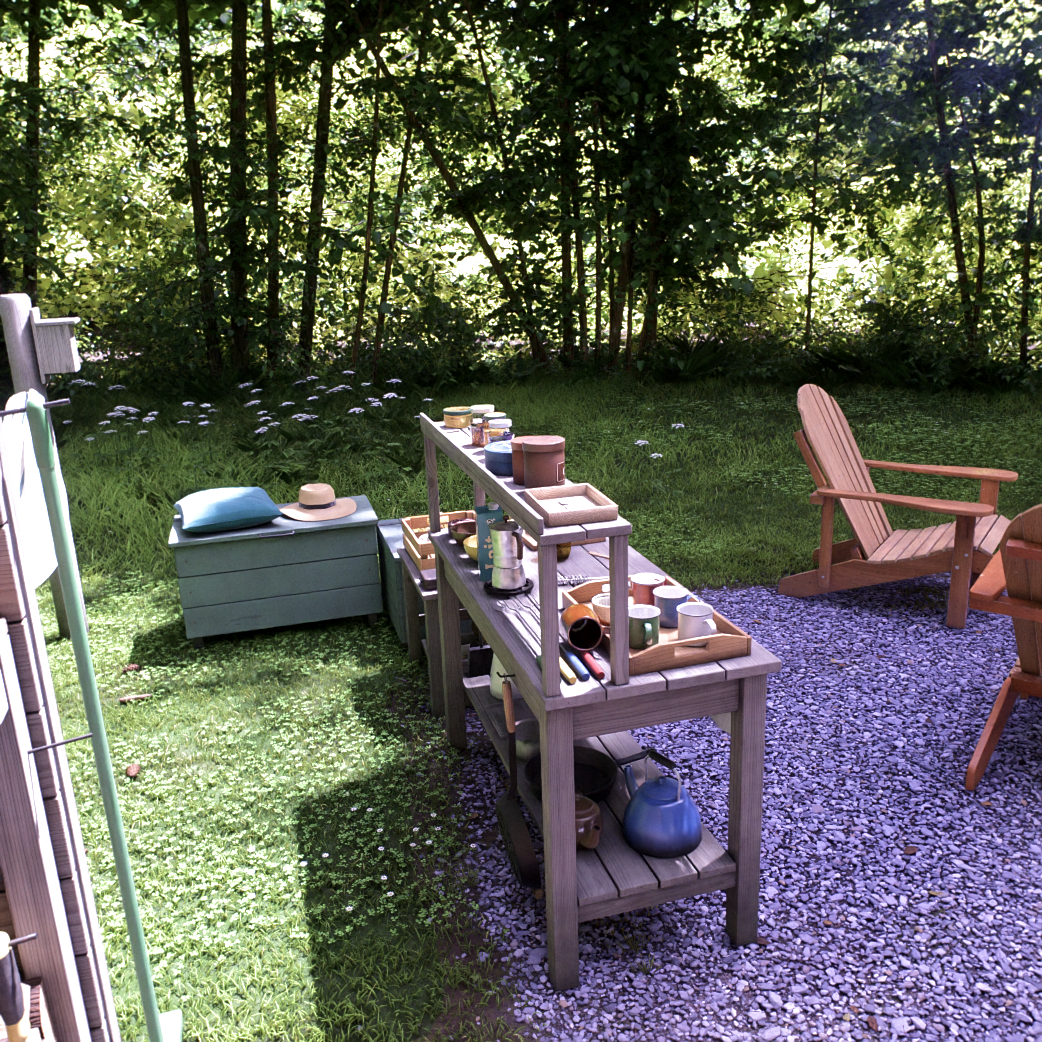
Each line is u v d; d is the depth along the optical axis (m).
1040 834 2.820
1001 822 2.878
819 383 10.182
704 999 2.269
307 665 4.108
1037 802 2.975
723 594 4.725
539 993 2.304
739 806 2.301
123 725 3.610
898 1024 2.164
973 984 2.285
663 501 6.009
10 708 1.367
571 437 8.041
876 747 3.299
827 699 3.667
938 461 6.978
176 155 9.275
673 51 9.261
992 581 3.045
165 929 2.535
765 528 5.677
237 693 3.872
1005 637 4.109
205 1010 2.254
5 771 1.388
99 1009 1.596
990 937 2.416
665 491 6.512
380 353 10.935
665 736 3.450
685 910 2.571
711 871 2.331
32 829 1.421
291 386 10.320
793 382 10.095
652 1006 2.255
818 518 5.832
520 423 8.642
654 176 9.719
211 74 11.371
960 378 9.663
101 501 6.284
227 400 9.989
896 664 3.901
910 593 4.634
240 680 3.968
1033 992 2.239
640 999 2.260
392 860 2.789
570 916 2.244
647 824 2.378
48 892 1.454
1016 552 2.822
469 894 2.656
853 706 3.590
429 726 3.567
